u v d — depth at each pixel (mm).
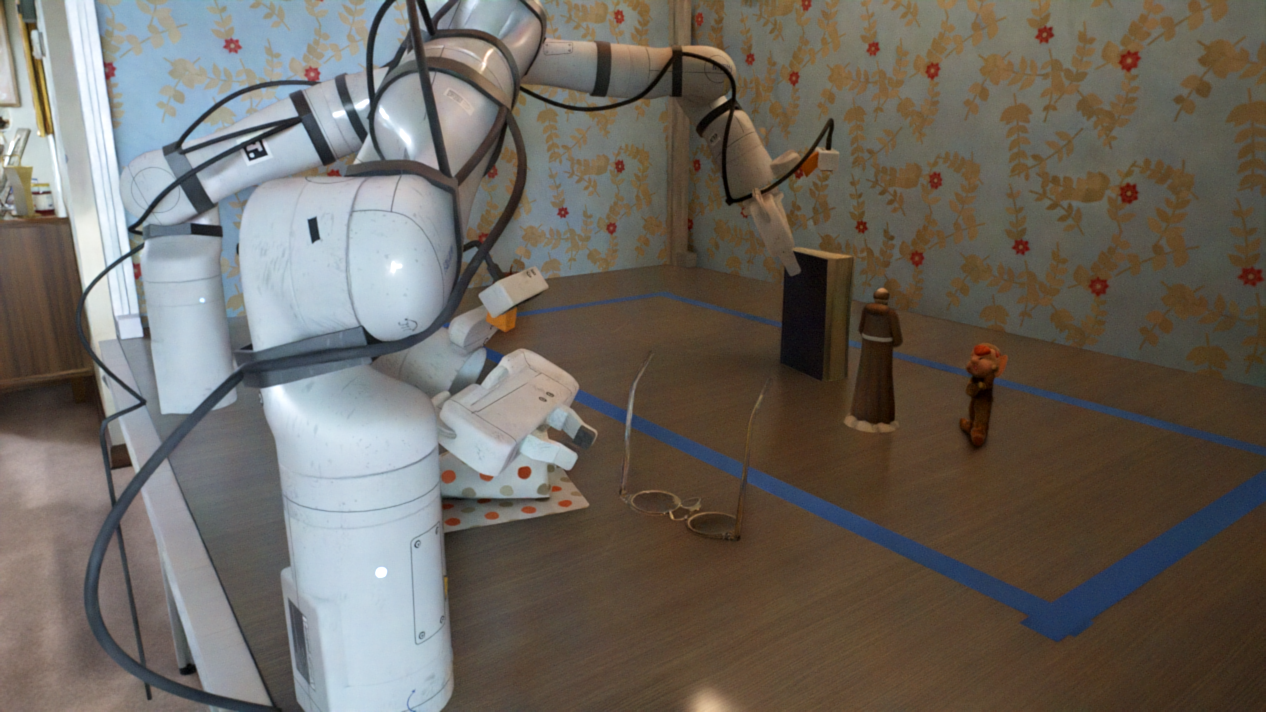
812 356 1208
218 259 1069
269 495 830
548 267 1991
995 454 930
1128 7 1232
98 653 1718
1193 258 1212
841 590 660
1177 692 536
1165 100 1210
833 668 565
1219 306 1193
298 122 985
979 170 1471
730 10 1917
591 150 1992
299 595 487
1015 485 850
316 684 494
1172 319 1248
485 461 706
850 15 1647
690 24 2033
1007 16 1386
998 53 1409
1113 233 1300
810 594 655
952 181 1518
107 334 2575
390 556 474
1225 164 1160
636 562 704
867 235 1695
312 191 437
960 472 883
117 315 1457
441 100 548
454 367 773
